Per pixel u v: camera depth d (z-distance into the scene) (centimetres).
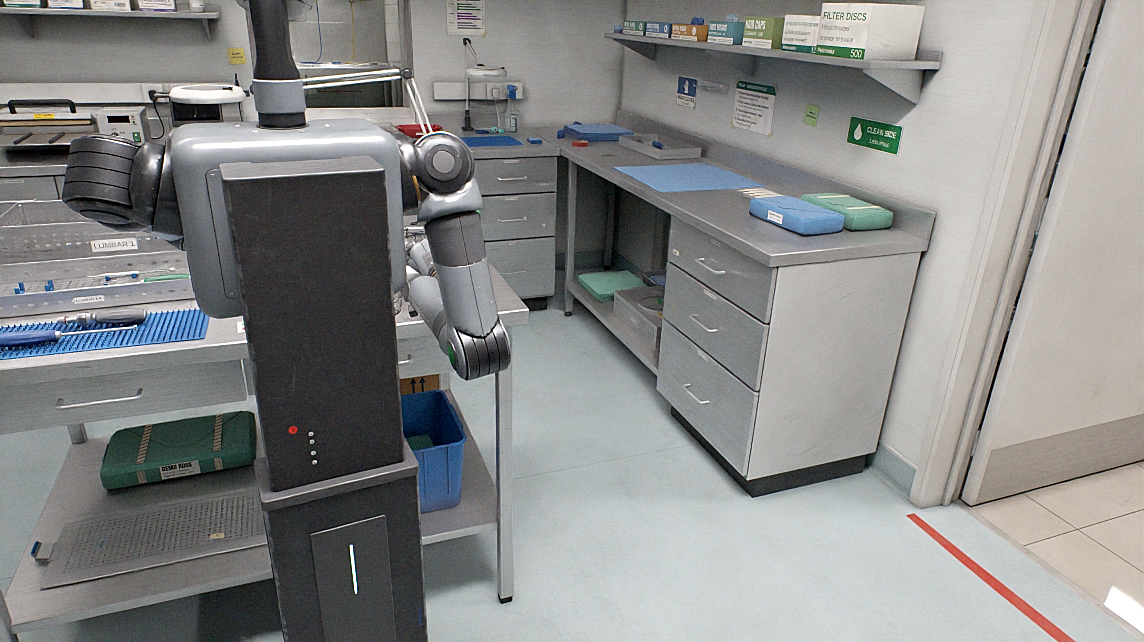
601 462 276.8
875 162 259.4
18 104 310.5
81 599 169.5
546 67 423.4
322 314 92.7
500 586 207.0
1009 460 255.6
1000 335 236.2
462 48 402.8
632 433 296.3
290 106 98.1
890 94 249.5
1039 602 217.3
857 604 214.1
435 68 401.6
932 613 211.8
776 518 249.4
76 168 92.9
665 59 390.4
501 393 182.7
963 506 258.7
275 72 95.9
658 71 399.1
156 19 347.8
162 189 93.7
